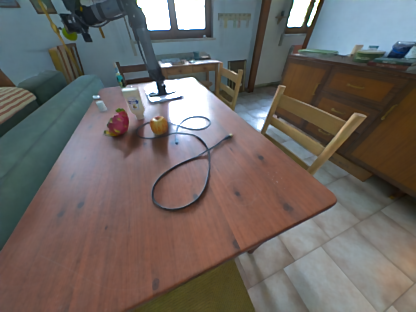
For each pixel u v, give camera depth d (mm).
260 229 313
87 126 670
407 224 1009
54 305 232
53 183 420
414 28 1064
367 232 975
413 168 967
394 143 1018
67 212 351
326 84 1318
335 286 775
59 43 1824
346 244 923
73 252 287
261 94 3034
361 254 882
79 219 337
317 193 378
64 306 231
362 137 1177
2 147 480
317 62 1340
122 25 1926
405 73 895
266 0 2163
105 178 430
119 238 305
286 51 3060
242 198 371
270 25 2611
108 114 763
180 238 303
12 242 303
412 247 904
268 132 1928
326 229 994
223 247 289
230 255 279
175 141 545
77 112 830
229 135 567
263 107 2537
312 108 567
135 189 399
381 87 1006
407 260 855
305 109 595
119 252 286
